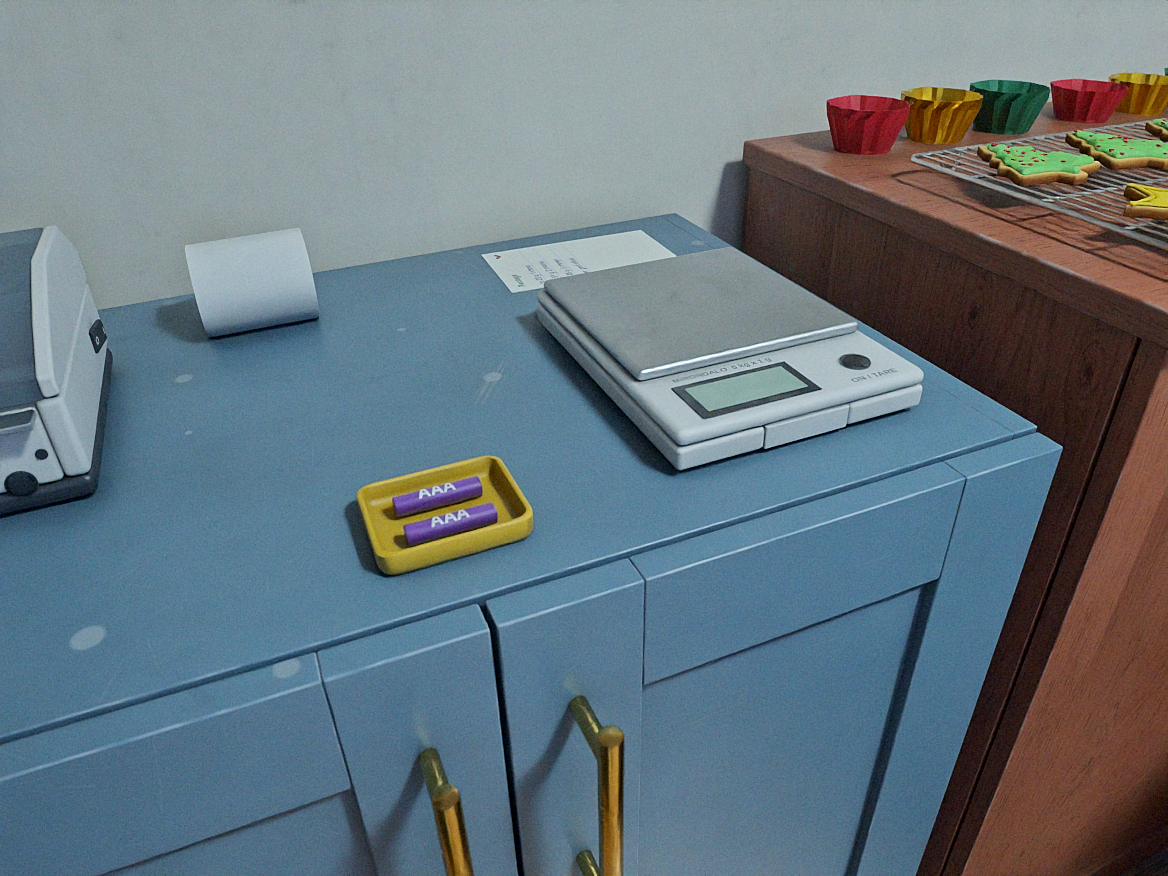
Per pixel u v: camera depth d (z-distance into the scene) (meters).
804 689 0.490
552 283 0.575
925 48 0.854
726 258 0.606
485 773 0.401
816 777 0.549
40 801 0.309
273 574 0.386
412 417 0.500
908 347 0.672
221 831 0.353
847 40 0.815
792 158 0.742
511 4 0.681
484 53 0.691
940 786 0.615
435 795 0.339
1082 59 0.942
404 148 0.704
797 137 0.806
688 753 0.475
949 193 0.646
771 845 0.572
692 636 0.412
